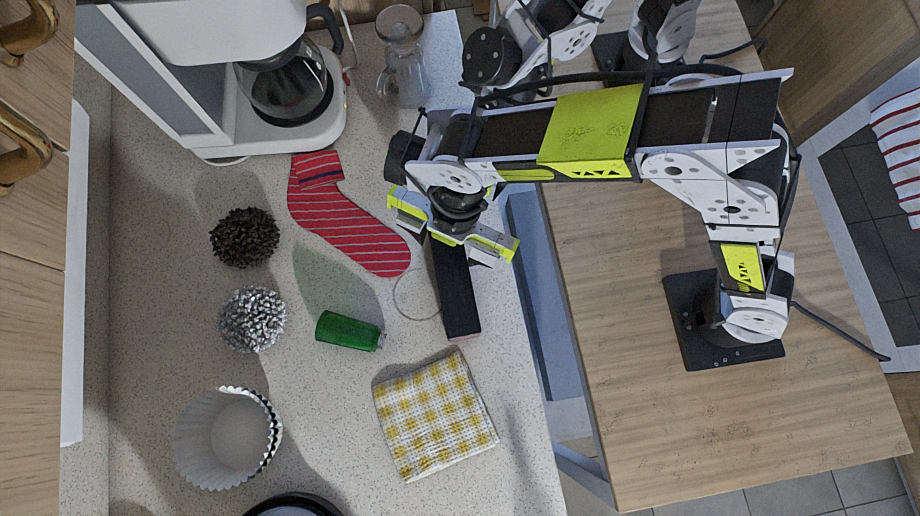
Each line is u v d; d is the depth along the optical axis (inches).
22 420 8.11
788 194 14.42
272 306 26.60
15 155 7.91
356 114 31.08
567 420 54.98
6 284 8.27
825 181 56.88
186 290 27.92
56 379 8.97
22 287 8.58
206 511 24.83
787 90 63.39
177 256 28.46
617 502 24.32
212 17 19.22
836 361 26.26
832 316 26.92
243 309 26.92
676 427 25.28
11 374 8.06
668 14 24.30
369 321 27.53
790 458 24.91
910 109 43.19
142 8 18.49
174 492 25.05
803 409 25.57
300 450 25.66
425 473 25.06
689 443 25.08
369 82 31.72
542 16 21.26
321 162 29.77
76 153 14.87
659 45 26.22
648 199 28.71
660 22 25.18
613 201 28.66
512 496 25.15
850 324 26.81
